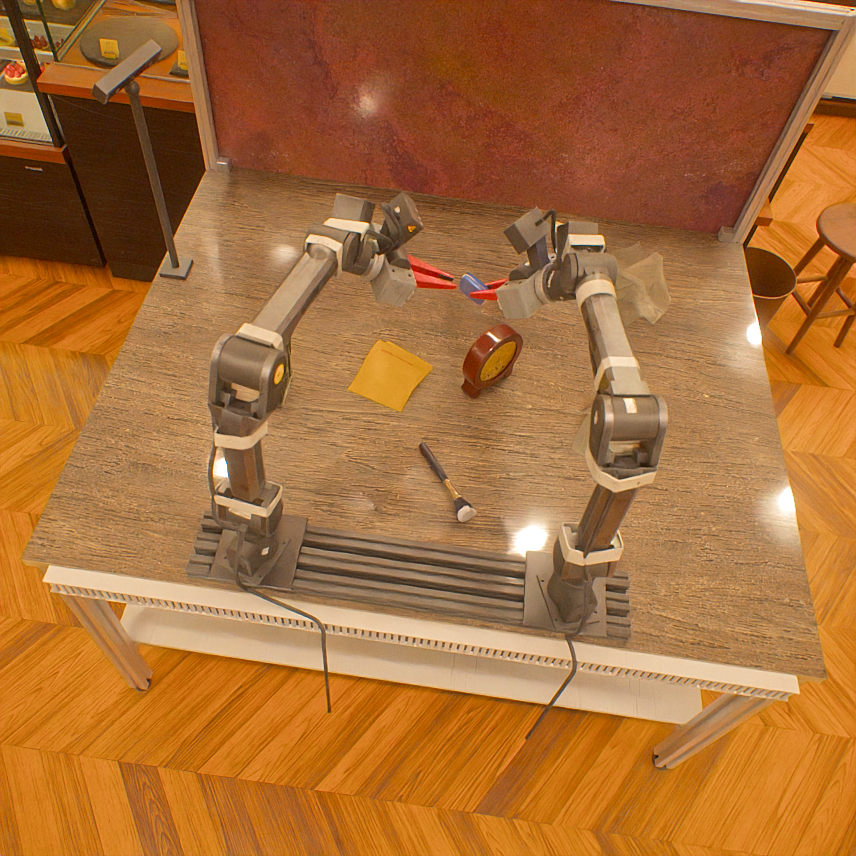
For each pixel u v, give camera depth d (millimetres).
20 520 2120
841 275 2454
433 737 1861
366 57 1662
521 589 1275
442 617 1268
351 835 1723
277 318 1009
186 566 1255
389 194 1912
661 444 971
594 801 1802
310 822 1732
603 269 1112
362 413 1504
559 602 1242
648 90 1643
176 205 2394
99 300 2627
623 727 1908
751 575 1356
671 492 1448
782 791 1847
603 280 1093
